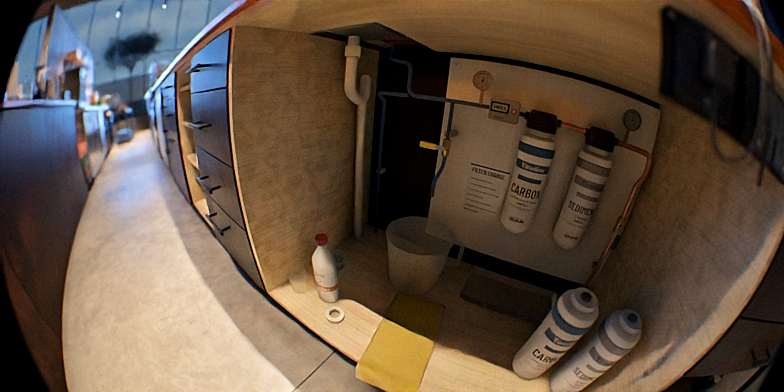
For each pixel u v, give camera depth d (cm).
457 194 78.8
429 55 70.0
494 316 63.3
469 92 66.1
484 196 74.3
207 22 444.7
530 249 71.3
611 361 25.4
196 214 109.1
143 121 378.6
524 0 20.7
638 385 17.7
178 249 79.6
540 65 54.9
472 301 67.9
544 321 39.6
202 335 48.5
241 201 49.9
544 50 39.9
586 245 60.7
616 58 26.6
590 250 60.2
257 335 56.7
